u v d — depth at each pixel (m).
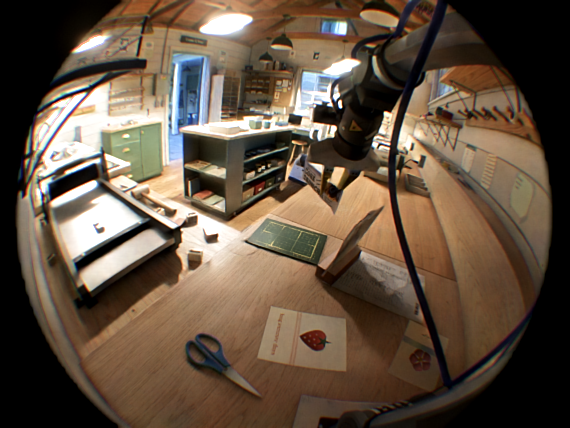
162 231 0.509
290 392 0.247
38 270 0.248
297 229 0.618
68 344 0.192
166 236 0.495
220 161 2.253
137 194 0.712
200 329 0.319
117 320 0.318
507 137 0.411
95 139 2.148
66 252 0.330
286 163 3.080
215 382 0.244
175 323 0.317
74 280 0.282
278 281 0.444
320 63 3.730
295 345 0.319
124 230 0.461
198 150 2.323
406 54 0.137
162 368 0.240
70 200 0.553
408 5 0.089
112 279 0.352
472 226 0.486
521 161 0.324
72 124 1.694
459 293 0.437
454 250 0.572
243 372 0.267
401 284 0.466
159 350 0.265
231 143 1.868
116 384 0.182
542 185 0.198
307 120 4.292
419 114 2.288
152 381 0.215
